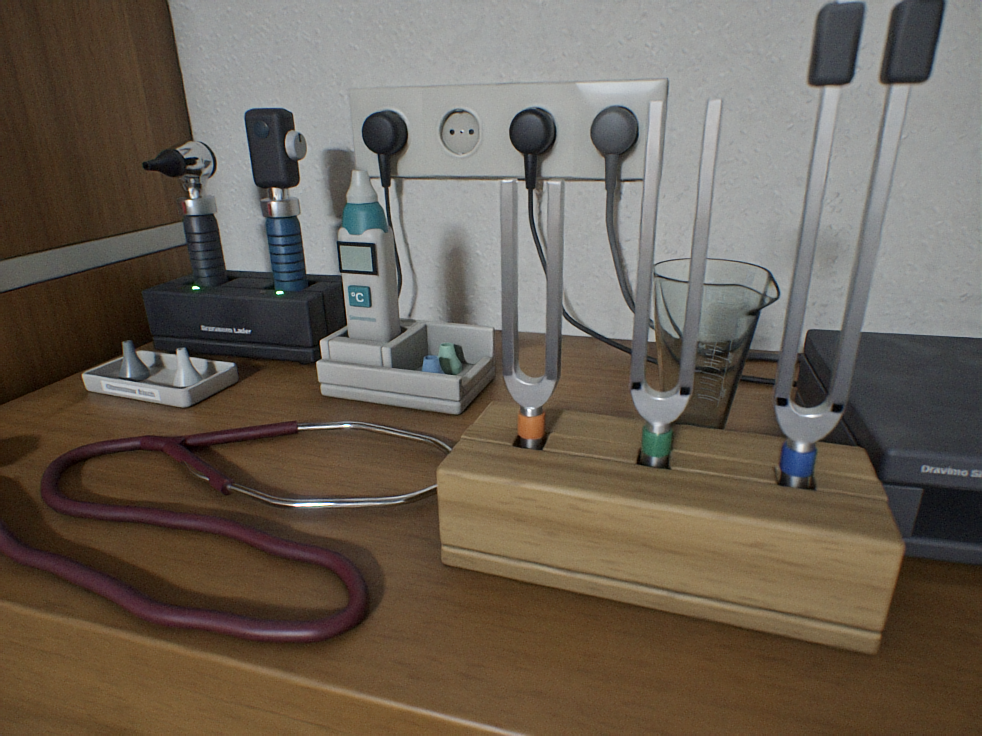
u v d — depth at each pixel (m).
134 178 0.615
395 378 0.473
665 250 0.585
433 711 0.237
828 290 0.557
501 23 0.556
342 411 0.479
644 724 0.230
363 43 0.596
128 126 0.603
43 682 0.322
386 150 0.592
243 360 0.584
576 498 0.274
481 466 0.293
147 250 0.637
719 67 0.521
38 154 0.523
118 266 0.607
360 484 0.384
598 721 0.232
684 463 0.293
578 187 0.587
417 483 0.384
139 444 0.423
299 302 0.543
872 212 0.233
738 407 0.474
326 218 0.671
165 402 0.492
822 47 0.217
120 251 0.607
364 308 0.491
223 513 0.358
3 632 0.302
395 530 0.341
